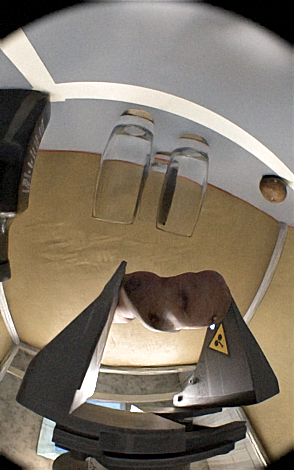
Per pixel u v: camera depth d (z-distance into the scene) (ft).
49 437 1.284
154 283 0.265
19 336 1.585
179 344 1.870
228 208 1.394
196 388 0.226
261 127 0.297
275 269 1.617
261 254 1.609
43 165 1.071
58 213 1.210
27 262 1.301
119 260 1.403
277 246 1.573
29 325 1.525
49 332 1.581
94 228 1.305
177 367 2.035
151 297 0.250
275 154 0.394
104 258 1.389
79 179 1.157
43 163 1.065
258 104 0.206
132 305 0.272
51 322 1.531
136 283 0.288
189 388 0.248
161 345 1.843
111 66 0.204
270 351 1.232
